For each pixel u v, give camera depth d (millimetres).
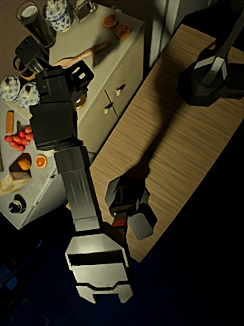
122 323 1444
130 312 1427
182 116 590
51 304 1628
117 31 513
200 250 1296
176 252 1341
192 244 1312
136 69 704
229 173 1252
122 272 189
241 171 1230
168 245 1357
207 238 1287
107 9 526
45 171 665
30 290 1692
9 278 830
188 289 1311
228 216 1250
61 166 196
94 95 534
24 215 690
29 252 1204
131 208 456
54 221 1613
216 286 1258
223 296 1241
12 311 1766
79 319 1551
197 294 1293
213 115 565
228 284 1235
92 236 193
